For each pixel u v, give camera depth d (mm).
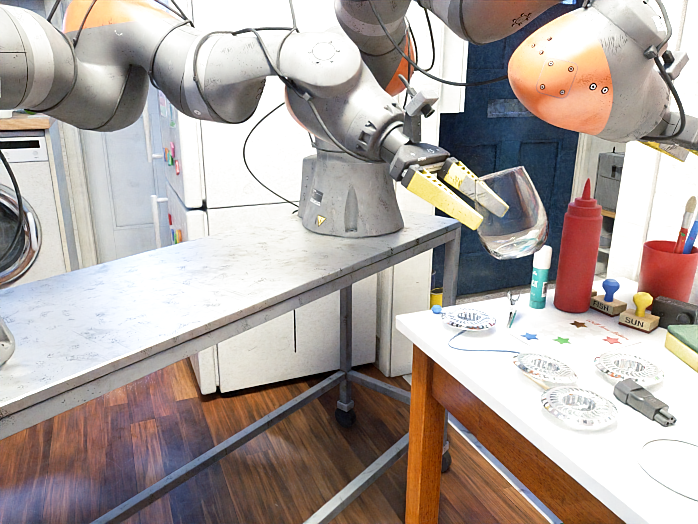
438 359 780
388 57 1123
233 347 1917
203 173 1724
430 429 898
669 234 992
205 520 1444
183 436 1776
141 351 744
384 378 2123
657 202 1006
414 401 904
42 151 2339
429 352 801
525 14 730
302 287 976
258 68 814
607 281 892
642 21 611
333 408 1931
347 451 1711
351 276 1087
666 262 876
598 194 2873
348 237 1252
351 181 1244
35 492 1536
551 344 794
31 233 2334
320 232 1273
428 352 804
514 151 2741
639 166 1012
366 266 1122
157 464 1649
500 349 781
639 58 628
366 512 1474
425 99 764
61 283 969
